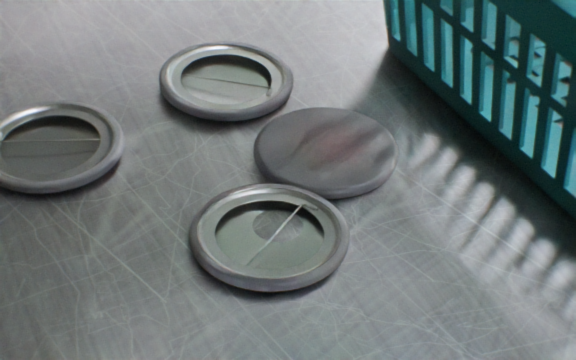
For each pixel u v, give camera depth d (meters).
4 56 0.431
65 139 0.381
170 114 0.403
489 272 0.341
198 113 0.396
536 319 0.326
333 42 0.446
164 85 0.406
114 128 0.384
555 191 0.361
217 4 0.467
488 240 0.353
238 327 0.320
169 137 0.392
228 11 0.463
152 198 0.365
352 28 0.455
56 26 0.450
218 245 0.347
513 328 0.323
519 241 0.353
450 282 0.337
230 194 0.360
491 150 0.391
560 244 0.352
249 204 0.364
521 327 0.323
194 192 0.368
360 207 0.364
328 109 0.400
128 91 0.414
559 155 0.342
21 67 0.425
